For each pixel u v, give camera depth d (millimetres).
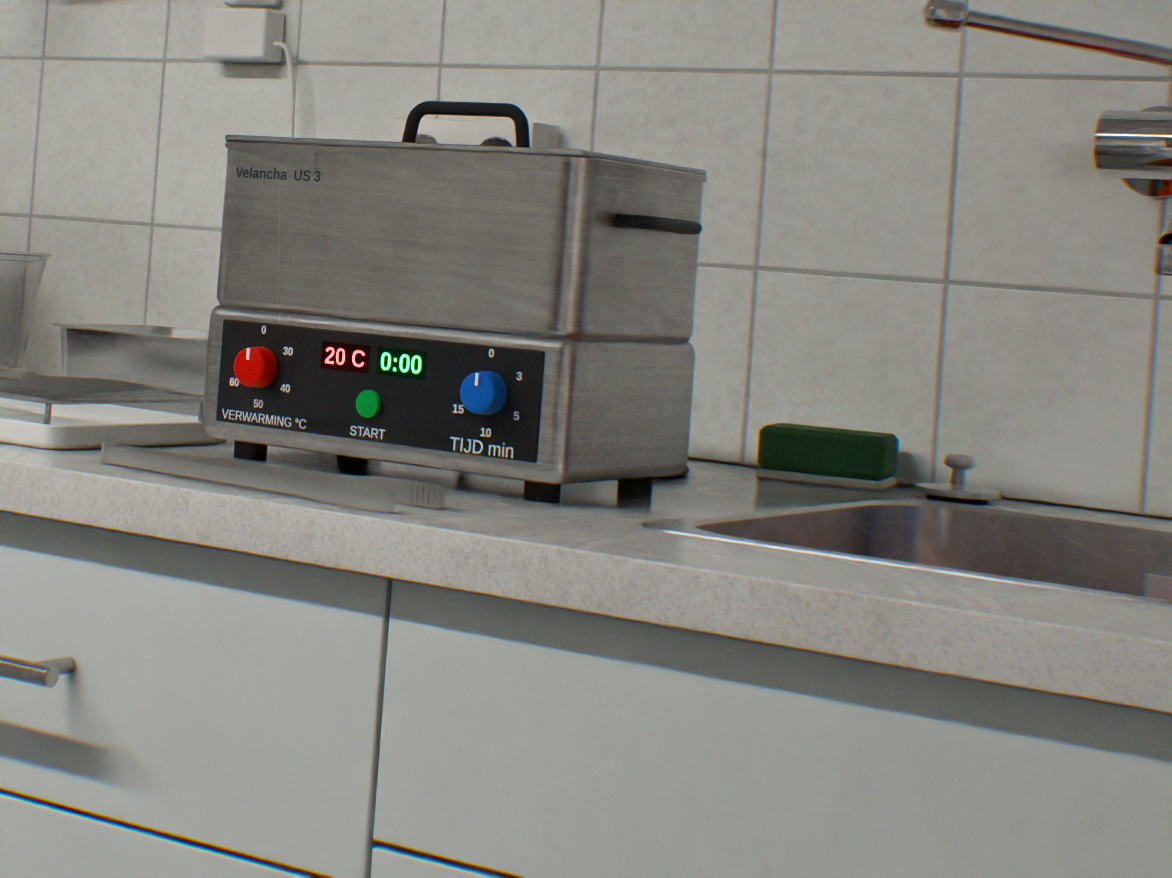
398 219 1431
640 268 1423
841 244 1737
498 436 1380
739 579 1109
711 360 1793
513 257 1382
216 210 2082
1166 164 1525
